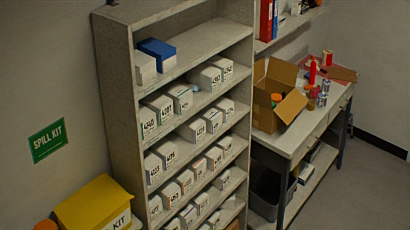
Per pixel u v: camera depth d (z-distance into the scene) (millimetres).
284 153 2406
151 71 1657
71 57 1612
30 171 1580
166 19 1999
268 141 2492
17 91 1436
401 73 3517
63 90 1623
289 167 2511
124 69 1556
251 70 2289
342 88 3042
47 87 1551
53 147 1651
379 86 3740
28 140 1533
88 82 1724
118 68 1589
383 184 3494
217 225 2522
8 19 1322
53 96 1587
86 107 1752
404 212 3180
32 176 1594
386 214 3181
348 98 3222
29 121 1518
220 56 2222
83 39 1639
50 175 1676
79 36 1617
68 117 1682
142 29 1883
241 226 2853
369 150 3929
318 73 3256
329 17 3913
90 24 1647
